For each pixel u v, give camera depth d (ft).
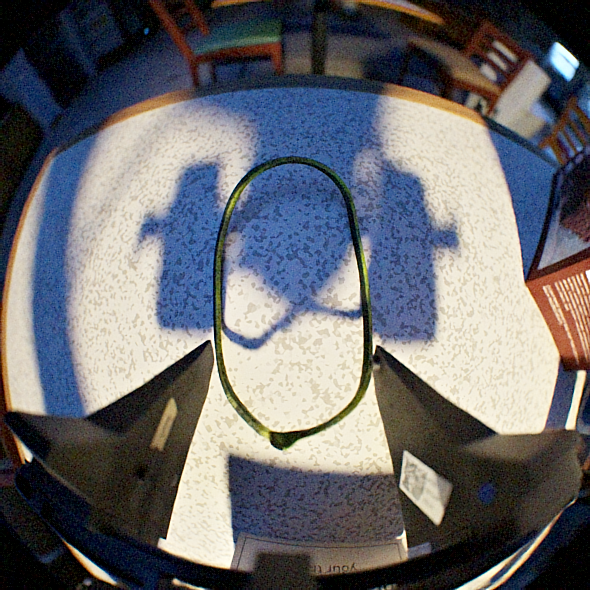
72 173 0.474
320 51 2.542
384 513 0.315
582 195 0.234
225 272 0.401
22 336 0.384
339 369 0.371
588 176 0.202
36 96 2.219
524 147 0.477
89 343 0.382
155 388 0.204
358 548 0.281
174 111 0.489
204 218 0.420
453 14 2.949
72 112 4.283
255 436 0.353
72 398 0.359
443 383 0.361
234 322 0.386
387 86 0.494
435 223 0.413
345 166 0.436
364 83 0.494
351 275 0.397
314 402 0.362
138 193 0.438
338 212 0.417
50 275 0.413
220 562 0.287
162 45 4.786
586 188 0.214
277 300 0.391
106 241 0.420
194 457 0.345
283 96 0.483
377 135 0.453
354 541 0.302
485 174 0.439
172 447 0.205
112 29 2.860
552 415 0.323
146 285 0.400
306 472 0.340
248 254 0.406
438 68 2.110
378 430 0.351
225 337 0.382
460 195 0.425
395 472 0.220
